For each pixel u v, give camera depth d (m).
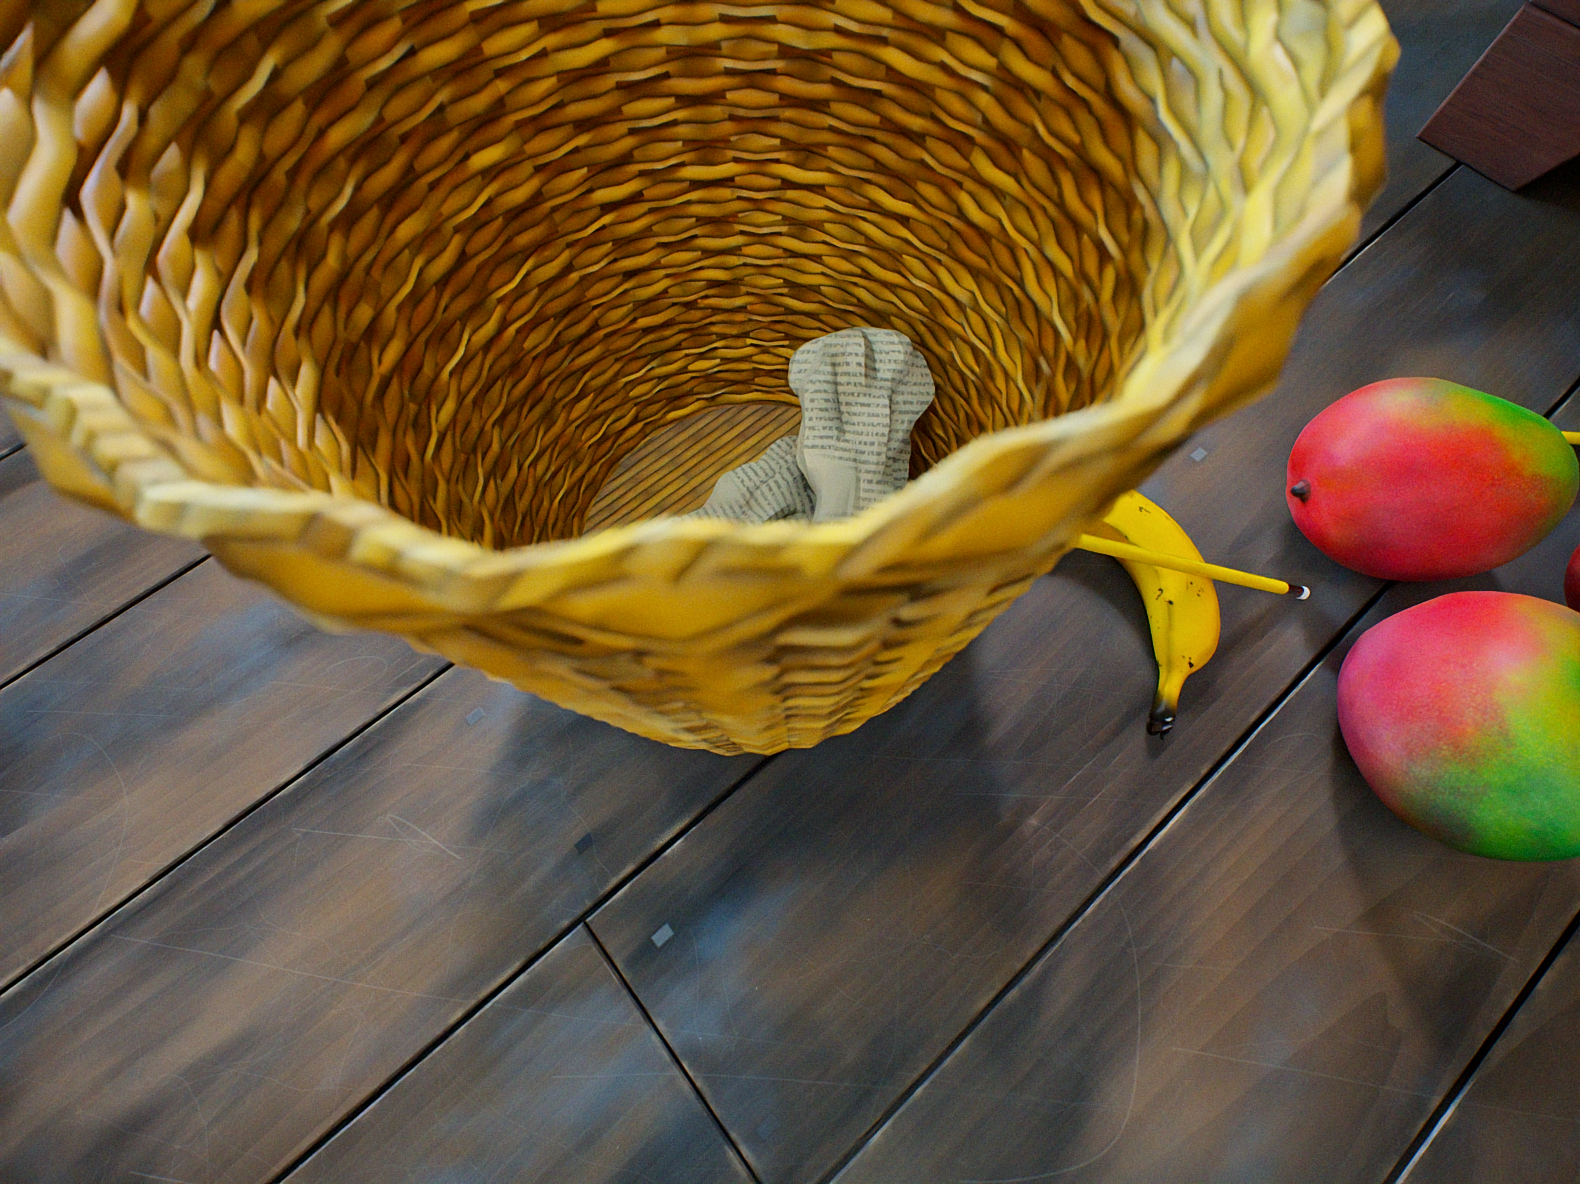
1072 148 0.227
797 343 0.404
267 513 0.093
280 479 0.162
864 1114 0.317
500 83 0.258
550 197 0.299
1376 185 0.121
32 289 0.126
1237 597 0.403
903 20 0.247
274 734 0.386
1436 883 0.346
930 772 0.371
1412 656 0.322
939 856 0.356
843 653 0.136
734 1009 0.333
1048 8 0.212
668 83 0.283
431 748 0.381
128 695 0.396
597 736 0.382
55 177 0.144
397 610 0.095
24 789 0.378
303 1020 0.335
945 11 0.238
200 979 0.342
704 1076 0.323
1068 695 0.384
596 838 0.363
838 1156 0.311
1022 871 0.352
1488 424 0.334
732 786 0.375
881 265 0.335
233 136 0.193
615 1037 0.330
